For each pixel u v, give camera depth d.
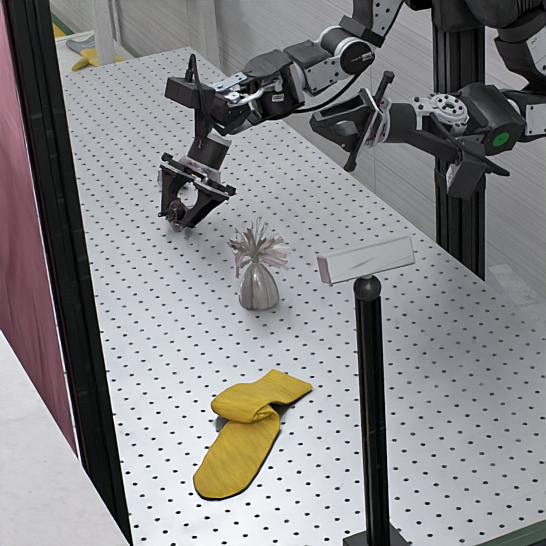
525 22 2.023
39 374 1.393
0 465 0.704
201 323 2.032
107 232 2.294
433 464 1.711
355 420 1.801
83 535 0.665
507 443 1.737
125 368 1.941
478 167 1.919
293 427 1.797
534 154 2.689
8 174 1.264
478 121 2.014
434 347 1.935
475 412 1.798
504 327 1.967
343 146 1.965
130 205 2.373
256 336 1.990
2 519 0.660
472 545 1.579
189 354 1.961
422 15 2.940
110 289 2.133
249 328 2.010
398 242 1.391
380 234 2.226
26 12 1.104
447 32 2.122
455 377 1.869
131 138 2.612
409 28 3.007
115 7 4.912
